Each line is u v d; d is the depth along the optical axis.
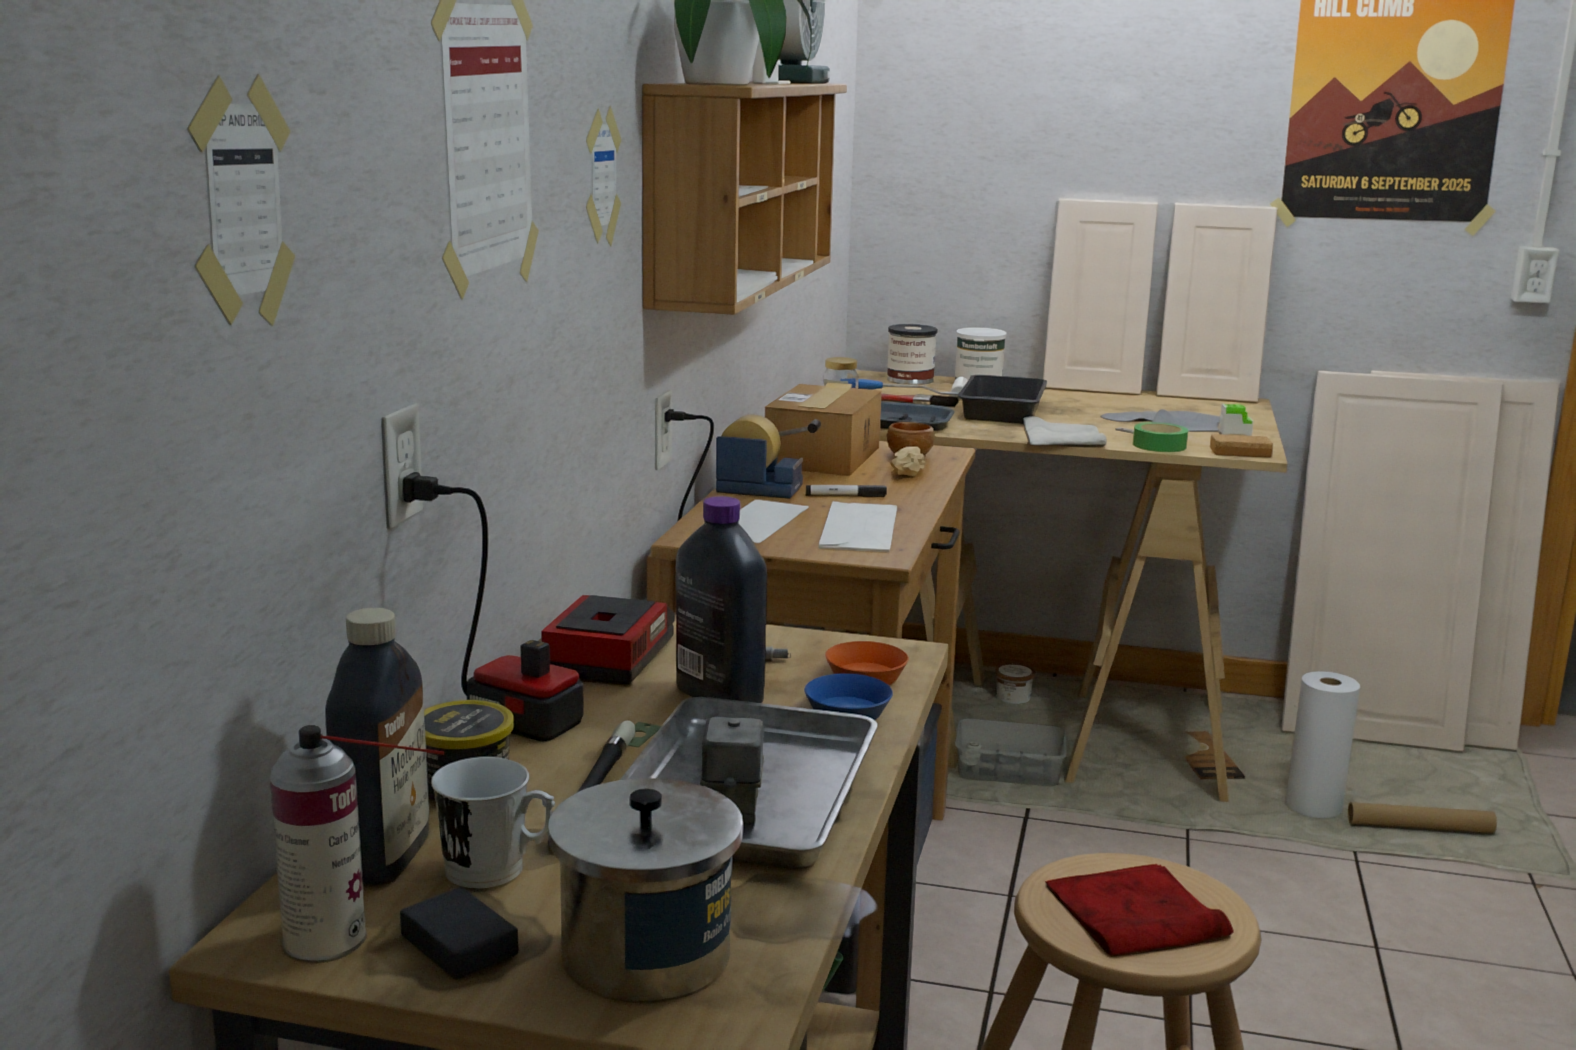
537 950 1.254
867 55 3.568
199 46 1.171
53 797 1.086
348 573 1.468
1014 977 2.016
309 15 1.315
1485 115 3.300
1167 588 3.751
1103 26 3.431
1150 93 3.447
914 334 3.549
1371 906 2.814
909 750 1.666
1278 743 3.490
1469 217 3.363
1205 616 3.102
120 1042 1.188
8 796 1.042
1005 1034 2.044
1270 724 3.591
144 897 1.201
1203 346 3.492
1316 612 3.517
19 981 1.069
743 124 2.403
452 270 1.624
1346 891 2.863
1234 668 3.750
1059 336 3.559
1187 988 1.756
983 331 3.581
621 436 2.203
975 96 3.537
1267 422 3.292
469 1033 1.165
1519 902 2.840
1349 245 3.437
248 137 1.243
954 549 2.928
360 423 1.465
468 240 1.655
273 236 1.291
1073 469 3.724
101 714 1.130
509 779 1.383
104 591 1.120
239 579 1.289
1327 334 3.500
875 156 3.628
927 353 3.576
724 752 1.441
